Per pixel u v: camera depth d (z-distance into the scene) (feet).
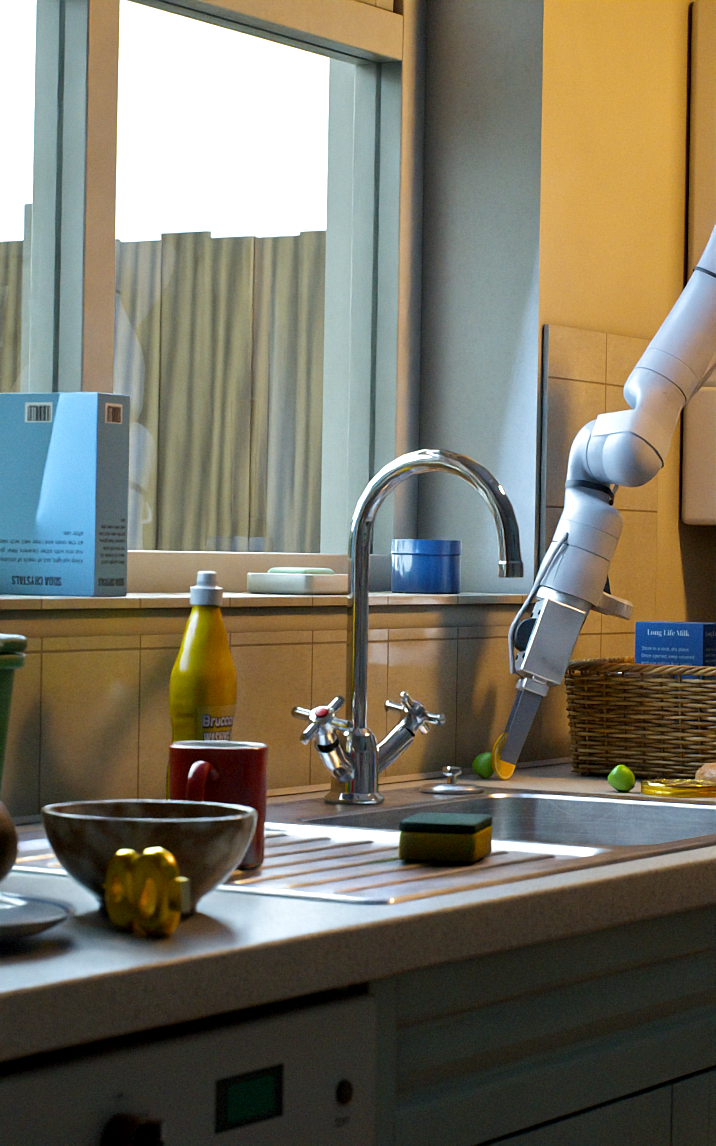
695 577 12.666
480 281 11.538
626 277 12.044
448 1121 7.085
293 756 9.925
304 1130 6.448
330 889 7.272
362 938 6.507
